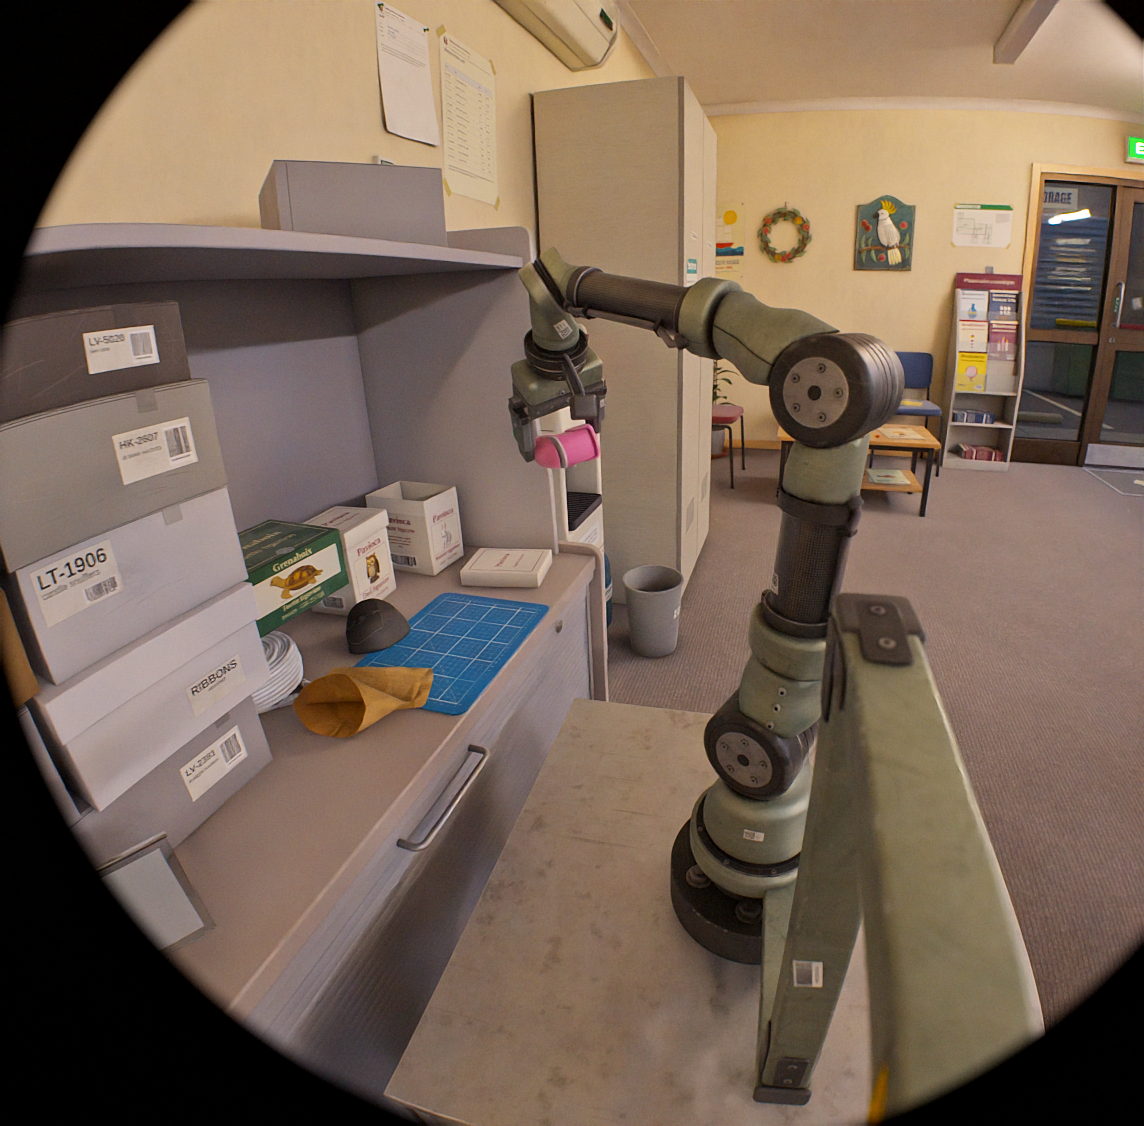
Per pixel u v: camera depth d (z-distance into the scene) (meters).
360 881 0.557
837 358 0.361
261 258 0.602
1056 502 3.515
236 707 0.606
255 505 0.972
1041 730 1.610
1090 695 1.741
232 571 0.594
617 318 0.491
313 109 1.026
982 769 1.485
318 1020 0.498
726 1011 0.463
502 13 1.638
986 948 0.102
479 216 1.657
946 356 4.306
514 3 1.610
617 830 0.660
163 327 0.501
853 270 4.289
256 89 0.892
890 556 2.806
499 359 1.122
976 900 0.113
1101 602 2.305
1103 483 3.883
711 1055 0.426
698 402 2.410
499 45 1.648
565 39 1.891
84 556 0.437
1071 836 1.246
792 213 4.249
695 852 0.535
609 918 0.553
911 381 4.330
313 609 1.000
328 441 1.134
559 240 1.998
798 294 4.441
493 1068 0.411
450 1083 0.394
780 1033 0.310
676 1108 0.383
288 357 1.018
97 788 0.427
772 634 0.442
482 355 1.128
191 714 0.535
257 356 0.951
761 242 4.369
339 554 0.853
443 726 0.729
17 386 0.371
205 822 0.558
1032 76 3.142
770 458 4.570
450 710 0.755
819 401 0.374
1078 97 3.356
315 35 0.991
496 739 0.886
